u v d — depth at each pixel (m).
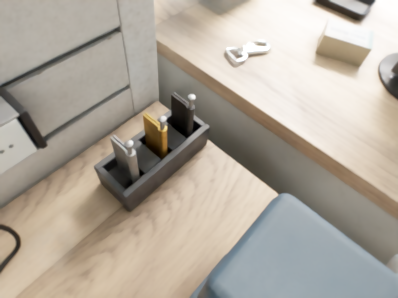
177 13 0.587
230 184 0.447
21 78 0.323
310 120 0.454
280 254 0.131
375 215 0.432
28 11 0.276
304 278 0.126
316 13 0.631
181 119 0.422
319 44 0.536
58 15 0.300
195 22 0.575
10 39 0.279
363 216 0.450
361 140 0.440
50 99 0.357
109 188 0.406
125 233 0.393
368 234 0.467
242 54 0.517
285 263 0.129
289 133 0.447
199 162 0.465
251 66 0.515
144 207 0.415
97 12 0.333
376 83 0.517
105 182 0.400
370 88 0.508
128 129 0.490
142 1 0.373
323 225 0.141
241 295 0.120
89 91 0.398
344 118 0.463
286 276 0.126
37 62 0.314
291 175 0.511
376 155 0.426
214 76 0.492
